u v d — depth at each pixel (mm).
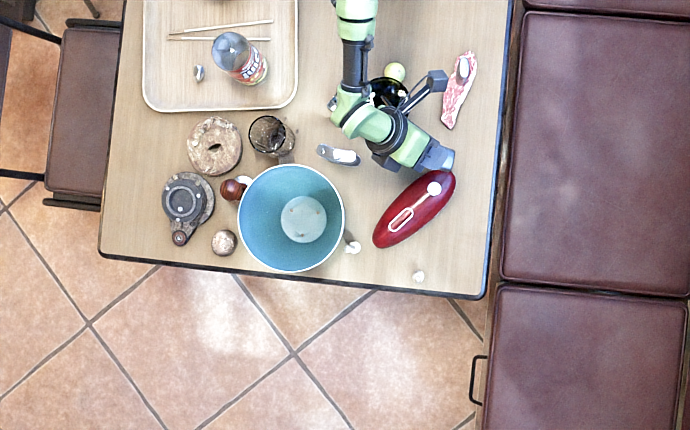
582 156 1517
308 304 2029
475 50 1275
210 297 2065
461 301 1977
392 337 1998
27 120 2150
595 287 1518
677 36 1506
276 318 2039
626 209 1504
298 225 1301
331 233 1267
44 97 2145
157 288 2085
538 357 1516
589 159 1515
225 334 2056
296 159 1310
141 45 1352
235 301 2055
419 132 978
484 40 1273
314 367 2023
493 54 1271
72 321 2116
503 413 1529
